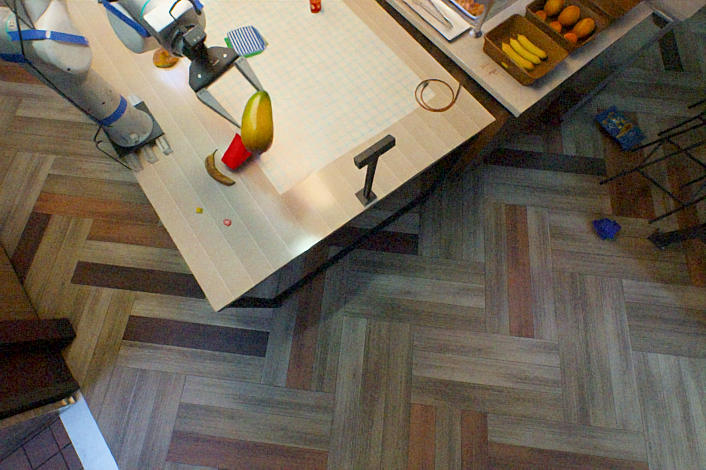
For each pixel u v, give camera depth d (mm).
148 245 1917
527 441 1621
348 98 1147
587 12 1261
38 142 2124
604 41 1297
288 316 1798
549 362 1733
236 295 938
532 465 1590
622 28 1318
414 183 2047
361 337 1766
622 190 2040
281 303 1785
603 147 2133
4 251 1795
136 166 1030
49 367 1620
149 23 559
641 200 2020
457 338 1767
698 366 1730
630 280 1868
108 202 1998
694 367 1729
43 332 1593
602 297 1838
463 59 1266
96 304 1812
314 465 1585
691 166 2093
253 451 1602
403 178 1054
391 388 1691
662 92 2269
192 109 1131
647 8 1352
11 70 2299
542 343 1762
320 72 1181
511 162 2096
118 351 1739
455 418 1650
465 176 2064
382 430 1632
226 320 1790
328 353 1741
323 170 1061
